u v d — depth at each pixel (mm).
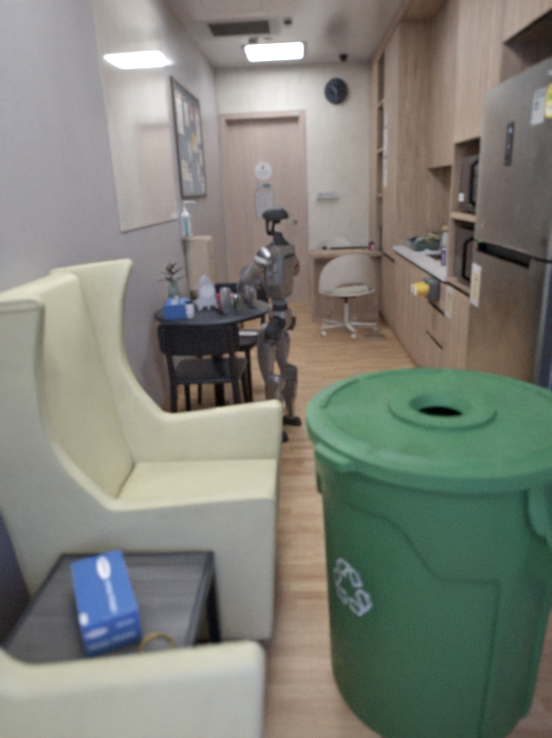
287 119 6396
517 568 1172
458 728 1345
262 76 6191
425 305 3770
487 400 1393
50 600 1292
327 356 4763
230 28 4681
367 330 5559
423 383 1573
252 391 3668
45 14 1979
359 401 1463
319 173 6505
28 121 1836
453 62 3770
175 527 1484
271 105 6285
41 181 1921
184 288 4251
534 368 1810
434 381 1585
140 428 2072
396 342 5091
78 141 2258
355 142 6380
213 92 6049
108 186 2605
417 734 1373
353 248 6056
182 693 931
